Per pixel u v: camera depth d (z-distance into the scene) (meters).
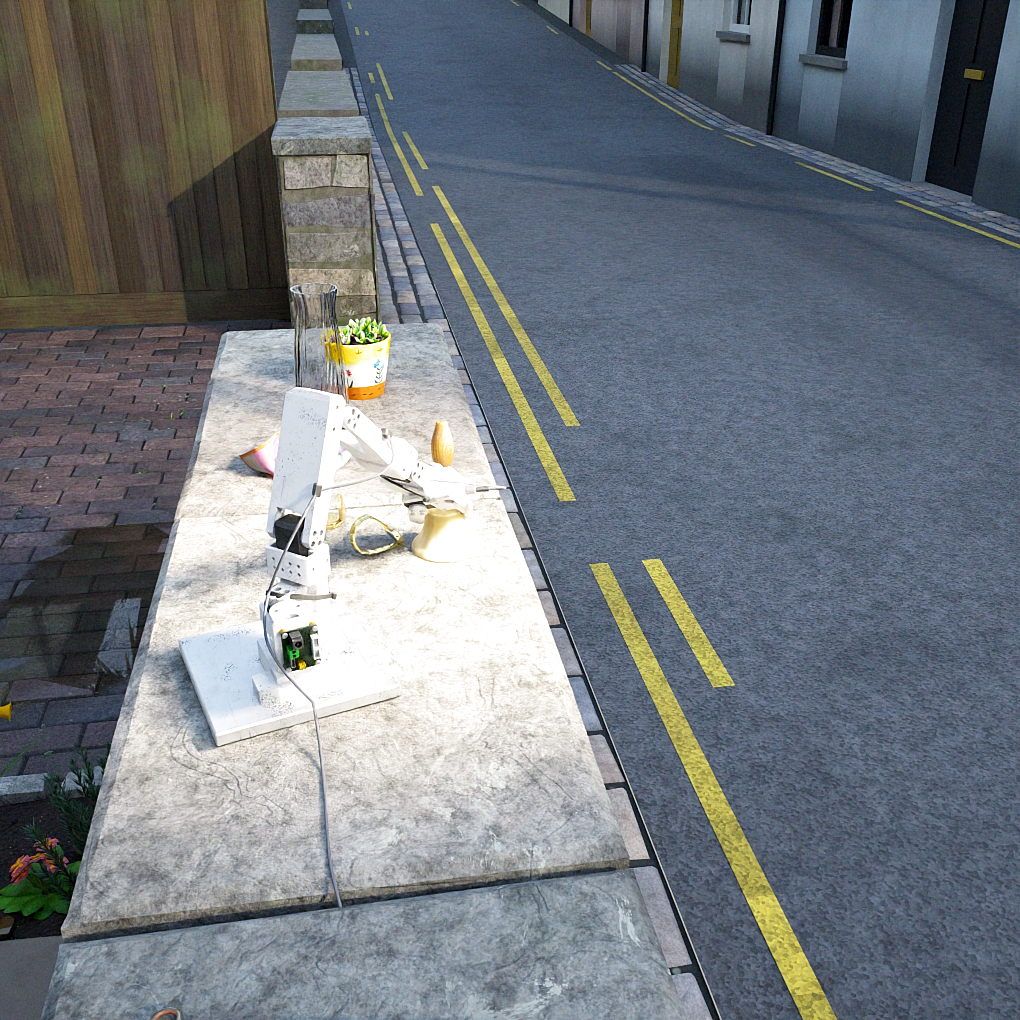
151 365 4.901
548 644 1.117
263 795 0.906
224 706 0.992
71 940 0.801
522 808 0.892
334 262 4.862
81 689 2.678
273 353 1.971
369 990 0.733
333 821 0.878
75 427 4.228
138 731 0.986
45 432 4.180
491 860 0.843
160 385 4.673
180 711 1.011
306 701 0.998
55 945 1.472
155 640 1.118
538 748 0.961
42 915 1.923
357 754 0.953
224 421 1.668
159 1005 0.725
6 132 4.980
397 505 1.430
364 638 1.093
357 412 1.025
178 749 0.962
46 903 1.944
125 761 0.948
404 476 1.119
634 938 0.772
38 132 4.995
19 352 5.060
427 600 1.189
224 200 5.249
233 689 1.015
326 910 0.804
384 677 1.032
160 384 4.676
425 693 1.035
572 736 0.976
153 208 5.218
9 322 5.326
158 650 1.102
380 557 1.278
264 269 5.412
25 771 2.404
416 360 1.942
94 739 2.503
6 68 4.865
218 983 0.740
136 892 0.813
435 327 2.115
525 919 0.788
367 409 1.717
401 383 1.826
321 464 0.995
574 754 0.953
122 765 0.944
